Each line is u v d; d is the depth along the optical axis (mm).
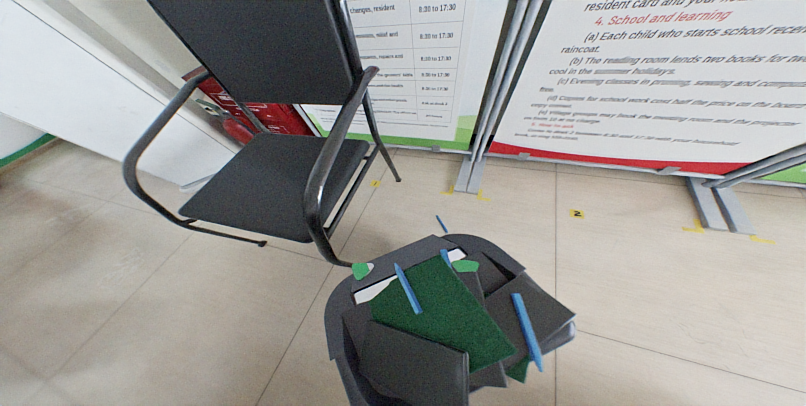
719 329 608
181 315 837
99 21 1013
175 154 1049
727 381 549
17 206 1392
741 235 737
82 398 719
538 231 839
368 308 383
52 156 1717
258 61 523
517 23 510
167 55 1110
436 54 634
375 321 352
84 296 943
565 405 563
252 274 896
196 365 731
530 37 643
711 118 601
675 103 589
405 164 1144
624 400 554
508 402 580
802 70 463
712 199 801
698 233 758
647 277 703
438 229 901
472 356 257
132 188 530
